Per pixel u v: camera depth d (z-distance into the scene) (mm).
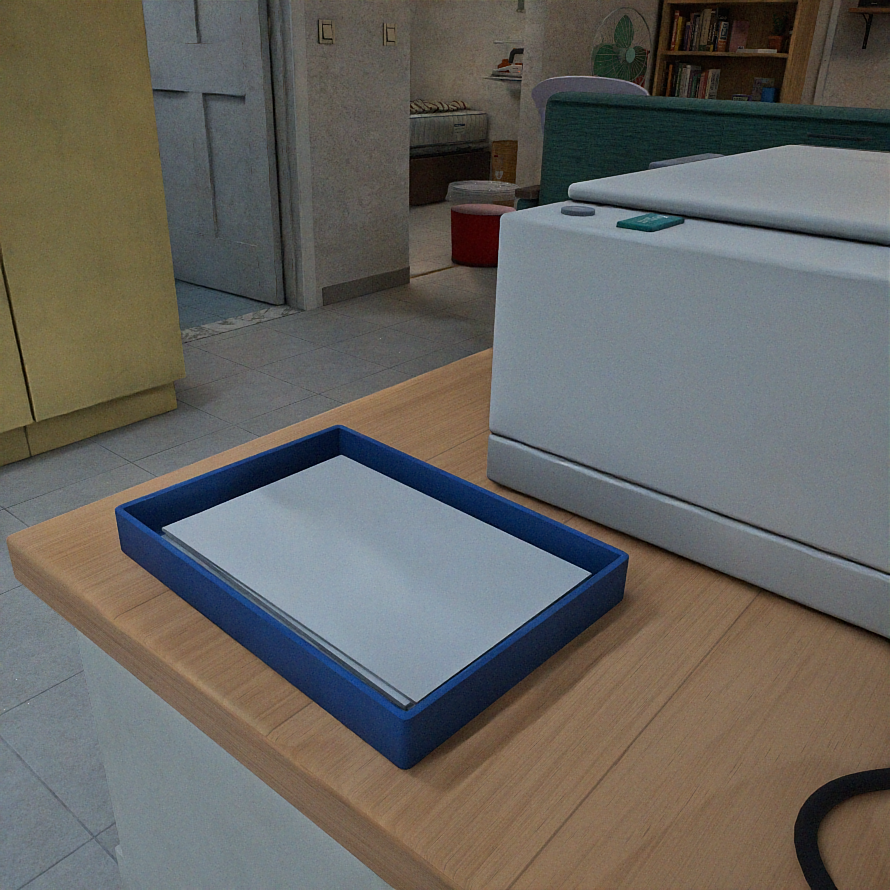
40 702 1378
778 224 333
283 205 3337
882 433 284
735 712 277
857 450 292
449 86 6324
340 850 275
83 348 2133
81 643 373
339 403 2568
